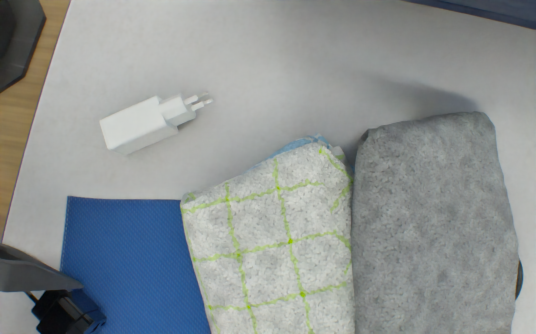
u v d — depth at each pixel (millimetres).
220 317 310
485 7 345
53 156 391
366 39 382
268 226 303
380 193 286
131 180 381
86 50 403
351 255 301
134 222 375
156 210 375
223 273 301
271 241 303
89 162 387
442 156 304
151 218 374
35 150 393
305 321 294
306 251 301
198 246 307
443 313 298
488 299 313
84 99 396
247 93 384
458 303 302
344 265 305
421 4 378
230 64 389
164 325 361
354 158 368
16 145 592
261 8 394
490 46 372
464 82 370
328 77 380
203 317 359
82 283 371
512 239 318
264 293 296
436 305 294
